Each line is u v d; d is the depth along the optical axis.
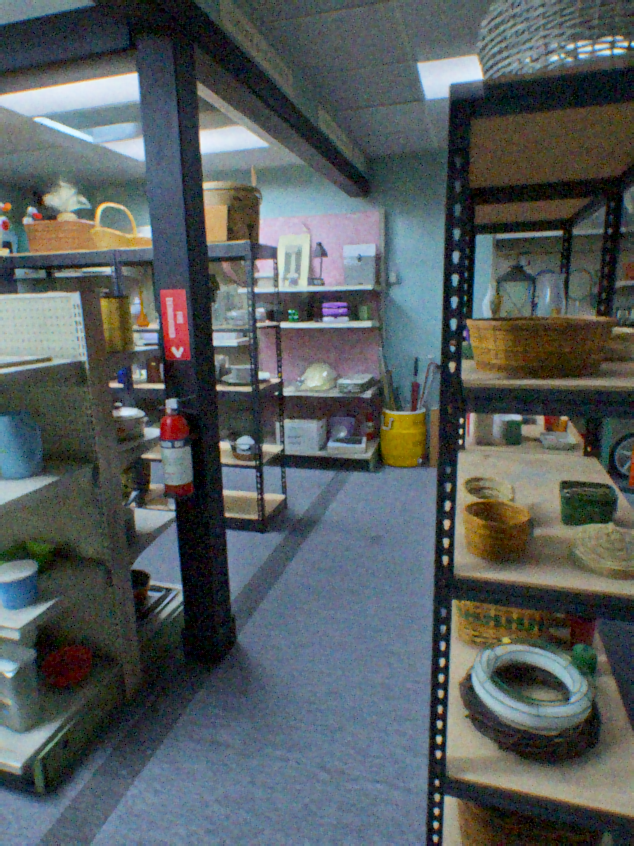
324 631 2.464
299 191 4.916
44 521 1.992
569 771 1.168
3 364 1.562
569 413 0.935
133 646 2.078
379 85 3.081
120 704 2.025
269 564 3.101
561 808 1.108
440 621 1.090
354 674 2.177
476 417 1.943
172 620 2.375
